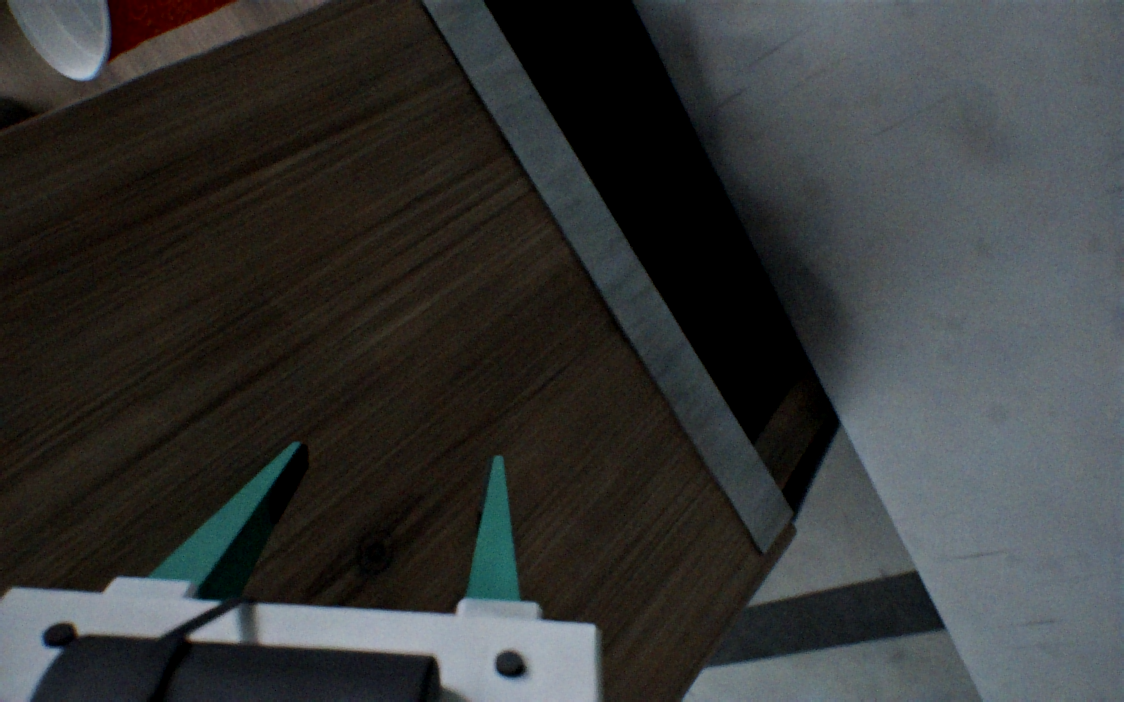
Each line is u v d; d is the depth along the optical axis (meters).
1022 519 0.492
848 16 0.426
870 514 1.320
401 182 0.356
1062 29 0.381
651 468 0.392
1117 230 0.403
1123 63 0.374
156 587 0.204
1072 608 0.499
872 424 0.517
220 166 0.316
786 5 0.439
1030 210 0.419
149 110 0.307
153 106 0.308
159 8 0.413
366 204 0.345
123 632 0.178
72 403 0.273
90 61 0.423
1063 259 0.421
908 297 0.471
